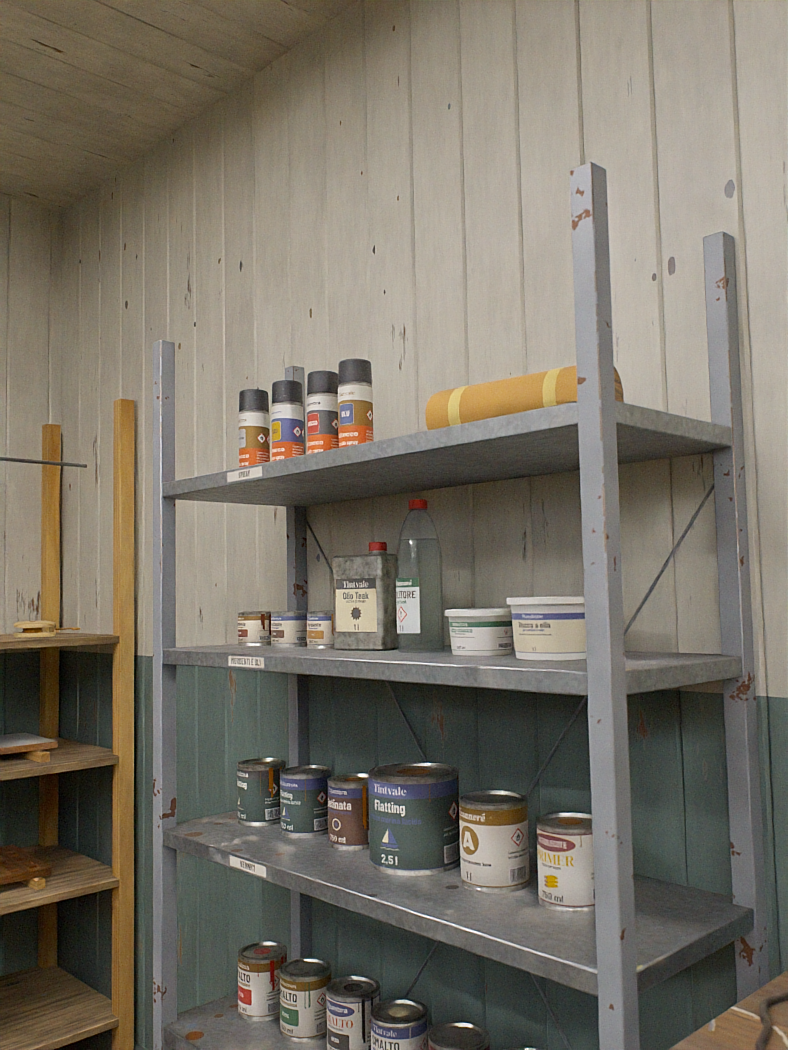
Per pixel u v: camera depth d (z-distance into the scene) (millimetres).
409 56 1989
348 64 2130
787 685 1354
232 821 1931
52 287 3185
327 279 2163
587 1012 1578
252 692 2311
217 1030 1822
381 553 1687
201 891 2444
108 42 2250
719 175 1460
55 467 3104
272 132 2337
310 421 1834
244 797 1900
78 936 2940
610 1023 1112
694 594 1465
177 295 2643
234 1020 1864
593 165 1179
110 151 2796
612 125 1607
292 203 2265
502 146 1786
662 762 1494
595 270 1168
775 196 1394
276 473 1639
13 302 3089
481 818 1449
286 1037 1781
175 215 2668
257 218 2371
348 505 2074
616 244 1592
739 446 1403
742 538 1390
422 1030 1595
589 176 1178
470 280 1833
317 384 1830
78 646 3019
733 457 1390
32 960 2988
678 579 1486
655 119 1552
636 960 1163
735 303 1426
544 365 1694
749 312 1417
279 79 2323
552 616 1352
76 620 3032
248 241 2396
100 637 2642
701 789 1444
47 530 3070
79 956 2930
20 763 2563
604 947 1121
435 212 1910
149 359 2746
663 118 1535
